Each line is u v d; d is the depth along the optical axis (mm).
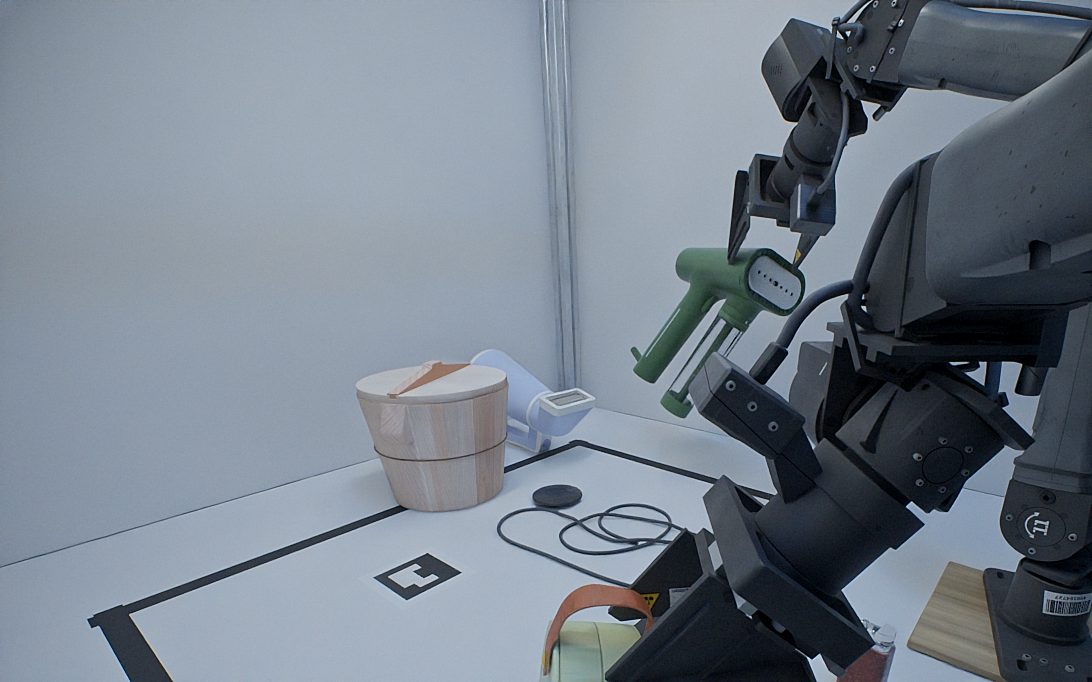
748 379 225
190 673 491
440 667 496
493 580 625
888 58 488
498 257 1082
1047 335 213
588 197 1120
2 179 583
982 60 429
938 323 223
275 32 726
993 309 215
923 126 739
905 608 571
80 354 664
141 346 705
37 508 671
